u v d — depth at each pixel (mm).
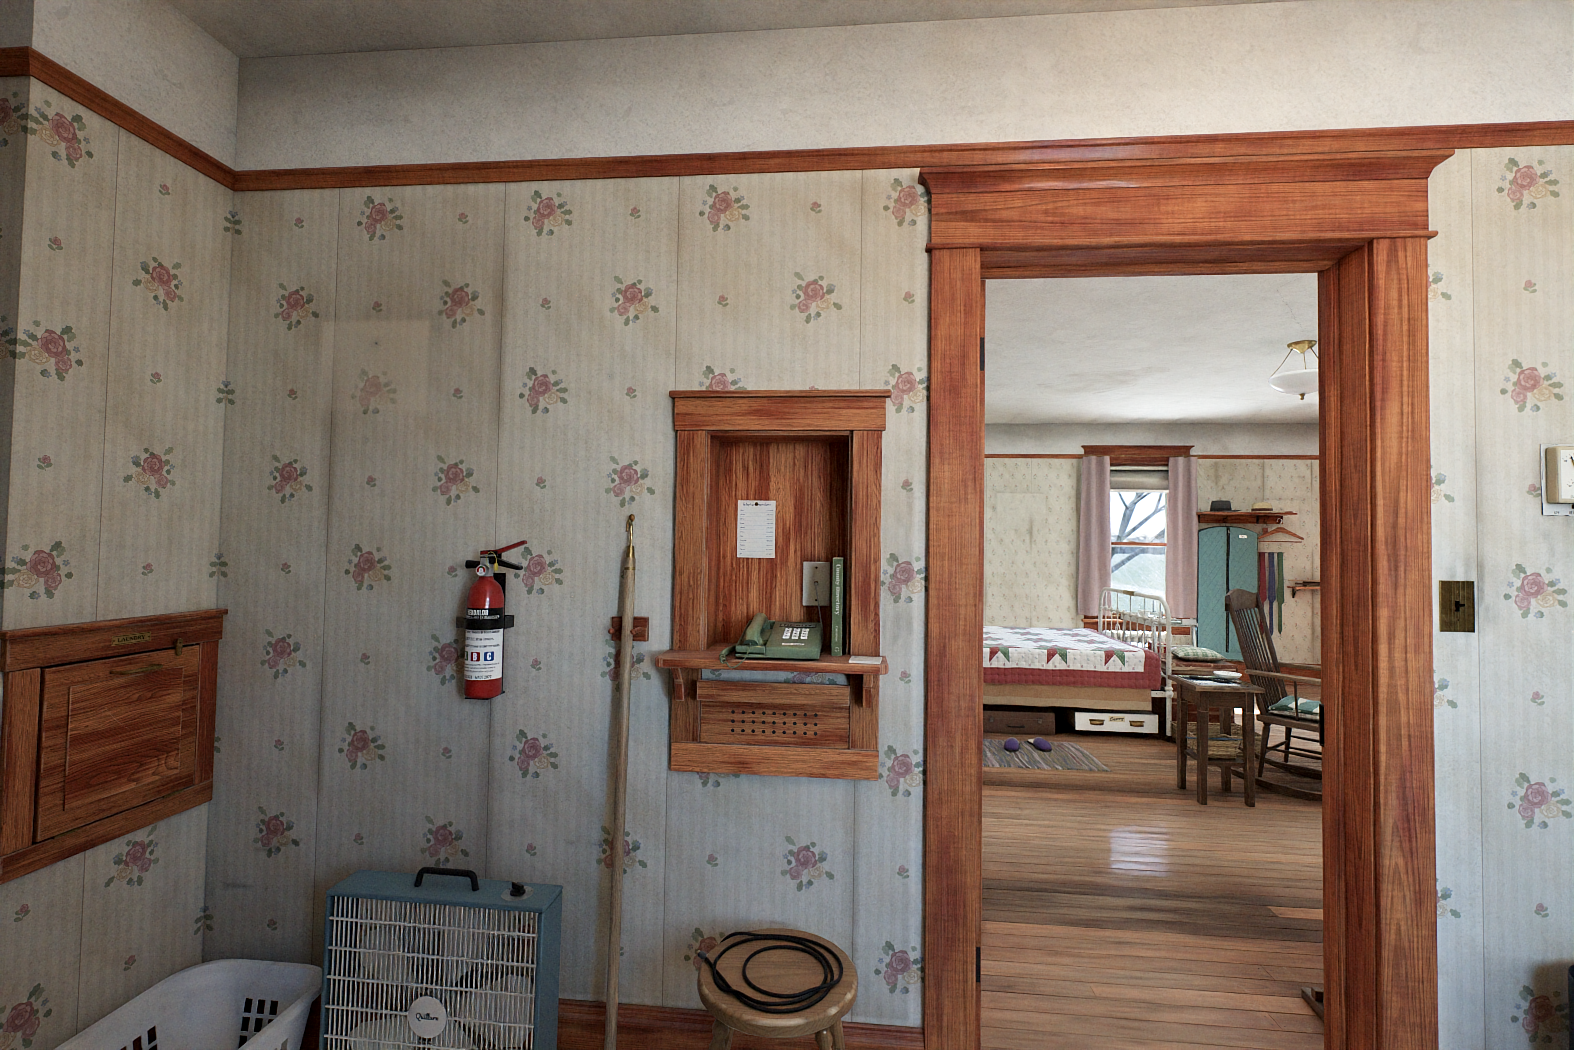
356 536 1859
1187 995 2153
